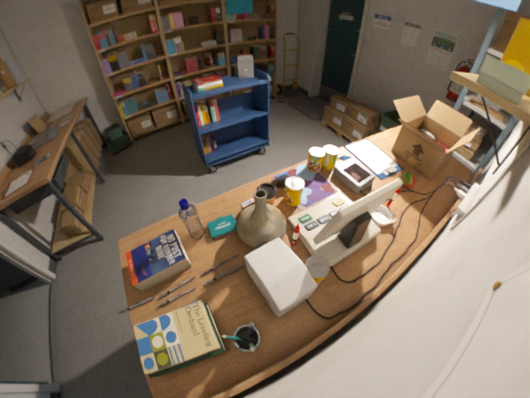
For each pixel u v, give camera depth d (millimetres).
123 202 2084
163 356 429
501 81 258
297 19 3009
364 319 468
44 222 1572
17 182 1053
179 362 423
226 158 2290
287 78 3878
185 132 2987
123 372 1039
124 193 2175
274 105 3526
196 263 703
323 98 3789
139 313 575
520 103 278
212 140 2230
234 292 637
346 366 221
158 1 1787
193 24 2186
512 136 643
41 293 1323
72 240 1562
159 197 2121
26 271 1181
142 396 952
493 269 121
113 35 1767
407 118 1008
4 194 970
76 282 1448
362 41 2282
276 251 602
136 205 2052
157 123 2929
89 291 1409
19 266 1110
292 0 2699
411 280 437
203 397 427
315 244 695
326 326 558
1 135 1124
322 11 2566
